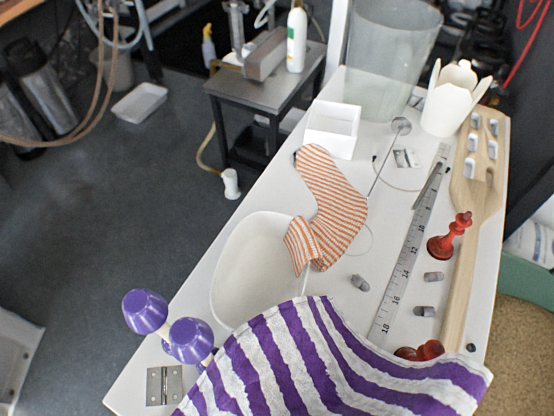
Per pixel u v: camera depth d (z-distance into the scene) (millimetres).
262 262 504
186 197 1681
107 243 1533
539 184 810
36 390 1146
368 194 566
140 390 404
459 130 668
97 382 1171
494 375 828
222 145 1537
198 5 3122
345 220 540
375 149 645
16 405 1107
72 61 2269
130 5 1786
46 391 1145
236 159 1625
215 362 376
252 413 326
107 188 1735
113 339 1268
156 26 2878
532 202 862
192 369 419
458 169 586
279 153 646
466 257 481
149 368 419
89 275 1436
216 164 1812
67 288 1400
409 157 628
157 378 412
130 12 1809
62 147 1949
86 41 2300
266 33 1513
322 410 322
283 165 627
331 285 482
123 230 1573
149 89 2222
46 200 1703
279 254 511
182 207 1644
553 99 860
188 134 1966
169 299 1363
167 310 334
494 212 529
